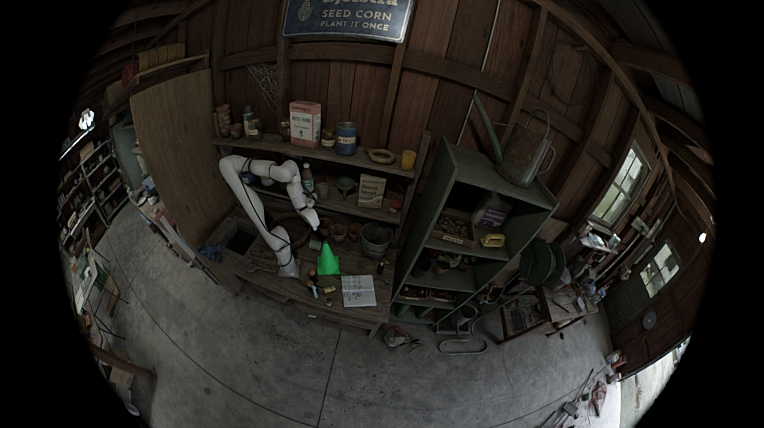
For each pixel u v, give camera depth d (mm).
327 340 1391
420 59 682
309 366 1159
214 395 574
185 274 1319
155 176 505
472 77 692
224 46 624
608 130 613
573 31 326
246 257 984
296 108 740
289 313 1344
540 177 981
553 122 713
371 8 510
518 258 1339
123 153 670
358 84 831
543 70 589
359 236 1140
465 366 1323
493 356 1392
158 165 514
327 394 999
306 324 1458
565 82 577
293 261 961
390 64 715
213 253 882
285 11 495
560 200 1049
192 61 521
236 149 1092
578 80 532
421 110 881
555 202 606
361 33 593
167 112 470
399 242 1533
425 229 815
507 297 1781
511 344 1487
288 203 1267
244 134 911
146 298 787
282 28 558
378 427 821
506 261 878
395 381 1190
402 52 640
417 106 871
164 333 695
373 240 1286
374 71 781
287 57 700
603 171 798
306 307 901
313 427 716
